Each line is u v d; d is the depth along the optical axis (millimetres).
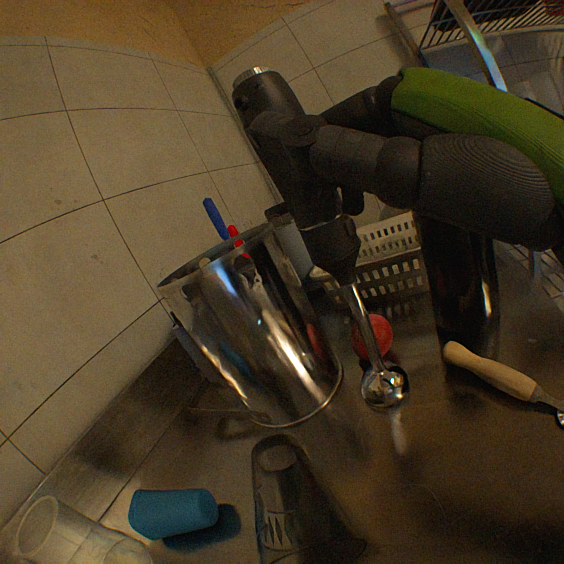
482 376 219
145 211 530
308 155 78
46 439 239
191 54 835
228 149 902
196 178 709
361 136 67
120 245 459
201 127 785
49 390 274
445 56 587
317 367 326
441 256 277
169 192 606
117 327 415
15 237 274
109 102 467
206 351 303
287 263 316
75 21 345
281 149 85
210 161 787
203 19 778
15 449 190
